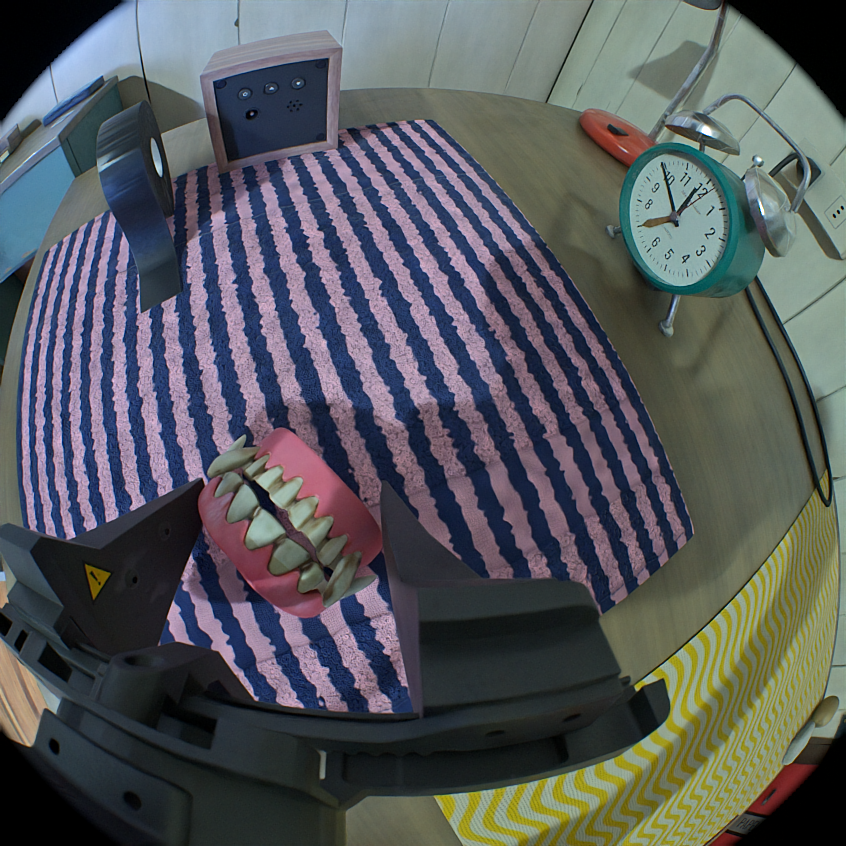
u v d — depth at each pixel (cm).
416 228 18.3
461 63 41.3
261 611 11.9
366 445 14.5
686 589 15.2
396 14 29.0
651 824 9.4
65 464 11.6
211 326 14.9
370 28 31.0
